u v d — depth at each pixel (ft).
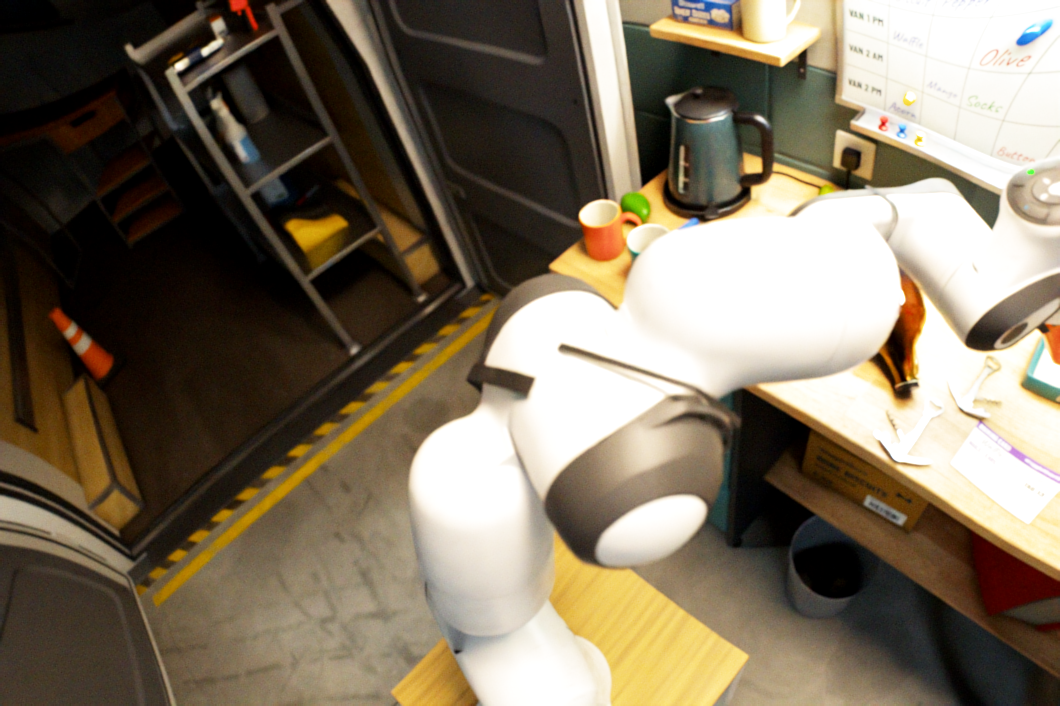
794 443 4.868
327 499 6.638
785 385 3.024
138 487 7.368
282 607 5.885
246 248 10.420
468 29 4.518
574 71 3.924
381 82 6.277
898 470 2.598
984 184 2.742
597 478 1.028
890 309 1.194
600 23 3.661
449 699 2.819
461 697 2.815
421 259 8.466
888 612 4.550
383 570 5.939
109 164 11.431
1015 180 1.378
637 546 1.048
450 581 1.371
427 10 4.736
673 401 1.084
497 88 4.716
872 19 2.848
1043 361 2.653
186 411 8.085
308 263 7.282
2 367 6.990
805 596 4.385
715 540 5.403
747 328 1.085
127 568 6.598
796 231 1.170
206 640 5.744
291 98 9.136
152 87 7.483
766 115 3.998
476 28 4.437
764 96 3.900
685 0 3.388
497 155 5.499
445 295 8.397
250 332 8.866
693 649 2.735
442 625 1.899
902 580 4.692
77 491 6.546
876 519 4.291
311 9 6.107
